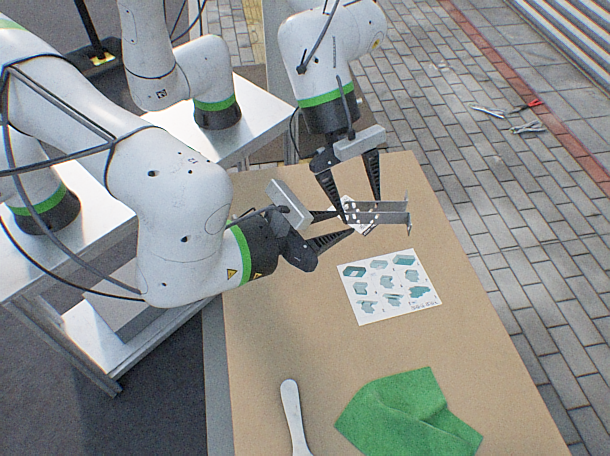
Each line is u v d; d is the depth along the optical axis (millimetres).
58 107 469
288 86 2382
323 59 670
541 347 1658
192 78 1128
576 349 1656
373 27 738
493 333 899
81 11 2475
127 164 463
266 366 844
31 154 921
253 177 1179
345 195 1143
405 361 857
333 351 867
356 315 918
